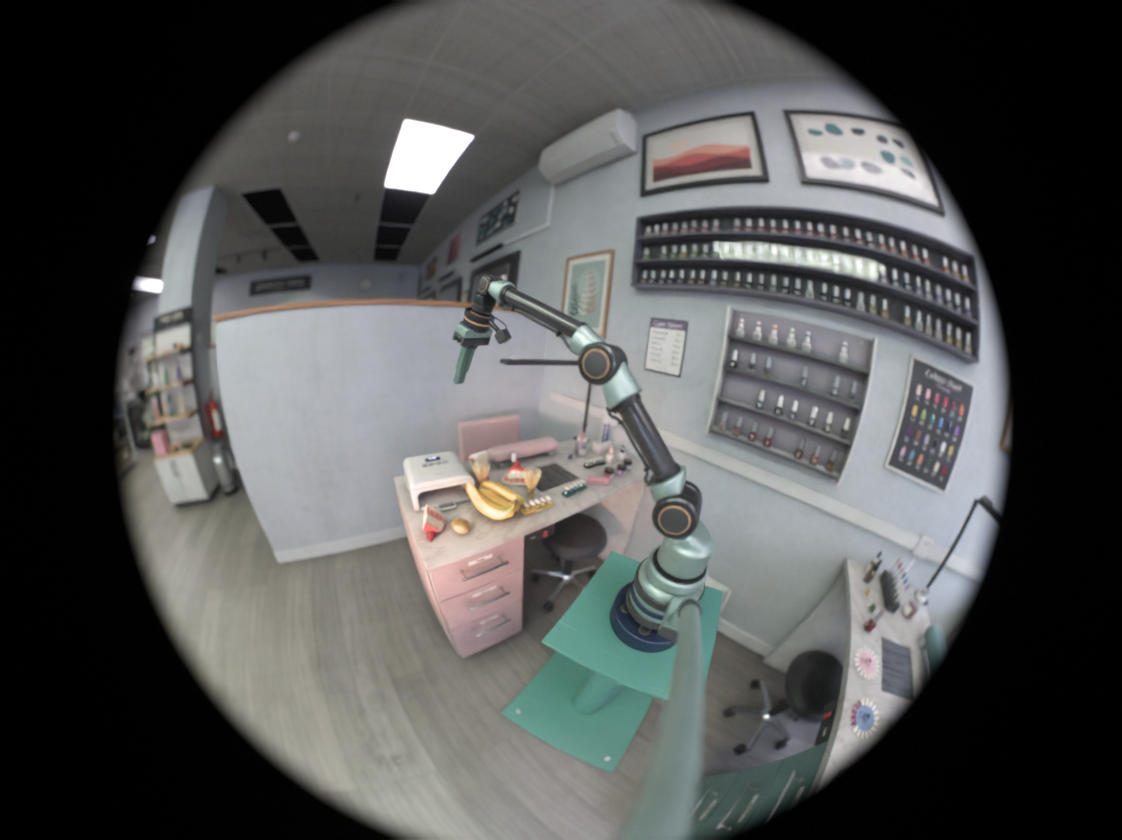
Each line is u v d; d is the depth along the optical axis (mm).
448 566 619
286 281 3120
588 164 1197
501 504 839
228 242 1038
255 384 698
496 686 723
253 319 606
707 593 503
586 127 976
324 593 862
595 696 535
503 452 1119
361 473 1231
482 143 1290
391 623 882
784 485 791
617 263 1295
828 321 598
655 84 587
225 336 503
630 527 1393
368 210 2060
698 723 68
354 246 3139
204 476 799
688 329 1071
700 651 151
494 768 350
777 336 770
